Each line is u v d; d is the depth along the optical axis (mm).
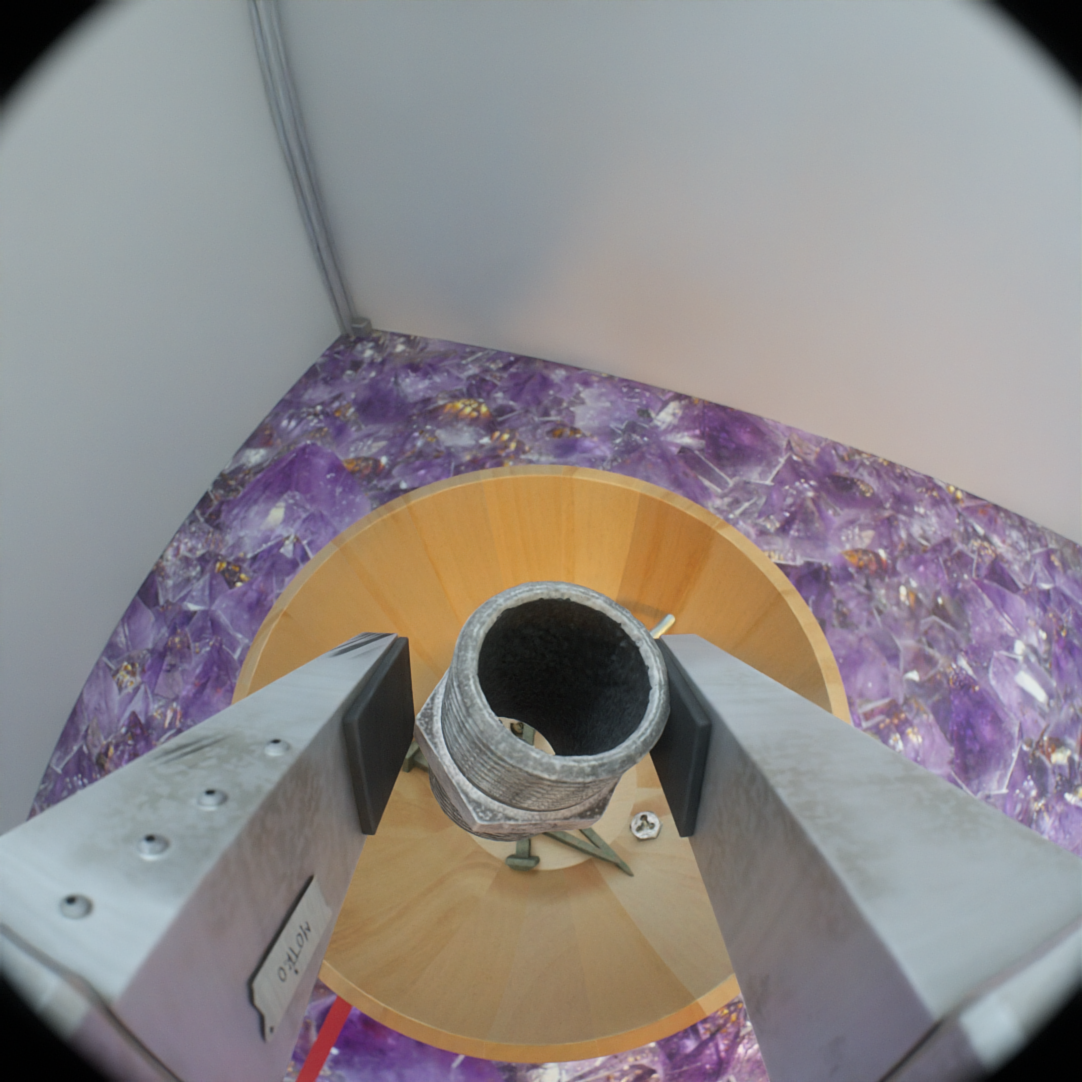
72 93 168
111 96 203
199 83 271
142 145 260
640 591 319
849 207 305
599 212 398
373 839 267
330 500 473
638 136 328
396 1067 220
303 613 251
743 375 479
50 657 328
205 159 327
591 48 276
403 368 569
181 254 356
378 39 300
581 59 286
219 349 445
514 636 92
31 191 188
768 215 342
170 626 406
